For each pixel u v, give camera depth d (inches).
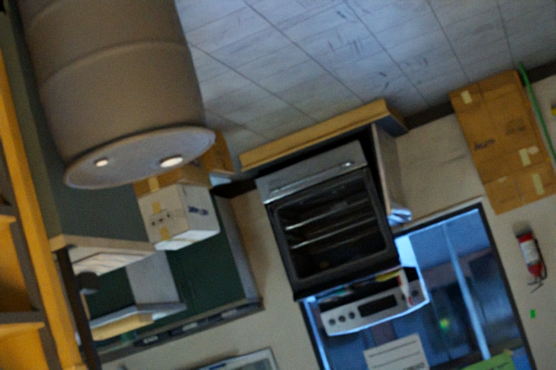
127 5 103.17
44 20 103.88
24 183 107.30
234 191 276.78
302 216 263.39
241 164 256.29
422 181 260.75
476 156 251.76
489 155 250.95
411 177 261.77
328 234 241.82
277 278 270.75
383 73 212.92
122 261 128.04
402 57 205.08
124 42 101.70
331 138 238.59
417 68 217.62
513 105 247.64
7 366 105.77
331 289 237.11
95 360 105.55
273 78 191.16
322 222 261.54
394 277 255.81
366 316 256.82
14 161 107.57
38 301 103.33
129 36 102.14
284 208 248.98
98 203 119.79
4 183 105.95
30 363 104.86
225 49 165.87
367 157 240.34
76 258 117.35
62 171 113.29
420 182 260.89
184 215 188.41
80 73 101.21
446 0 176.41
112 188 125.47
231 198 276.87
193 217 191.31
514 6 192.82
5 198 105.73
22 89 111.44
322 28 171.02
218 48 164.25
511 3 190.17
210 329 275.45
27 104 111.01
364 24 175.96
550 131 251.18
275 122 225.08
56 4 102.91
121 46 101.38
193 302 263.47
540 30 217.49
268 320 270.44
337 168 237.26
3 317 95.46
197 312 262.86
